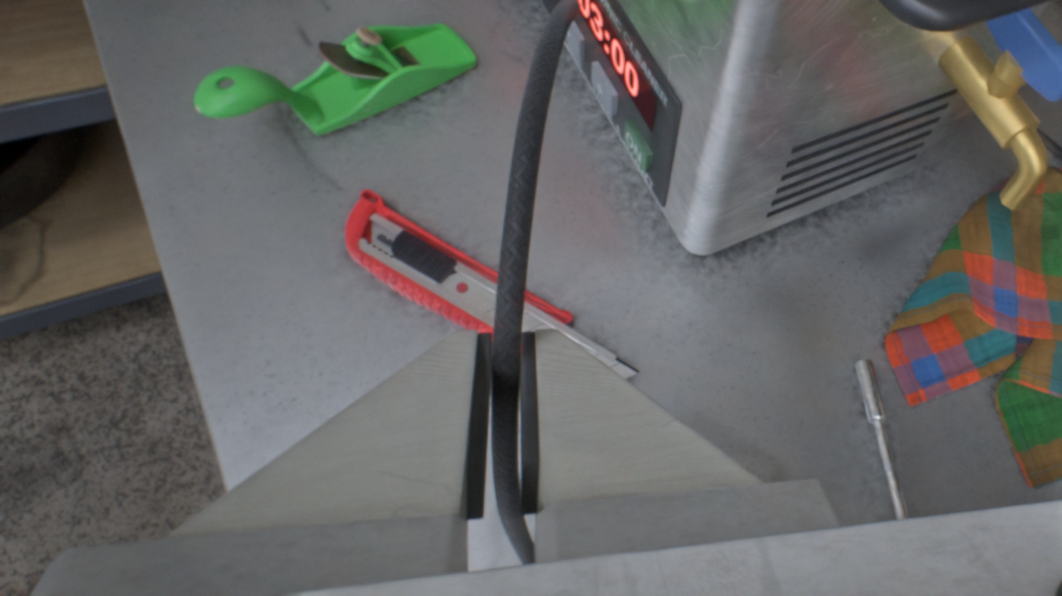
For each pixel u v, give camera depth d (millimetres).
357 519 81
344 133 413
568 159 440
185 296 356
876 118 383
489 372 117
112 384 1086
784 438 398
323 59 430
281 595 58
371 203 388
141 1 418
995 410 437
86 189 1055
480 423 106
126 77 396
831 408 412
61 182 1043
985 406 437
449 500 86
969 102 360
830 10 282
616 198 437
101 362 1095
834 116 357
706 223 387
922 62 359
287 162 398
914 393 427
